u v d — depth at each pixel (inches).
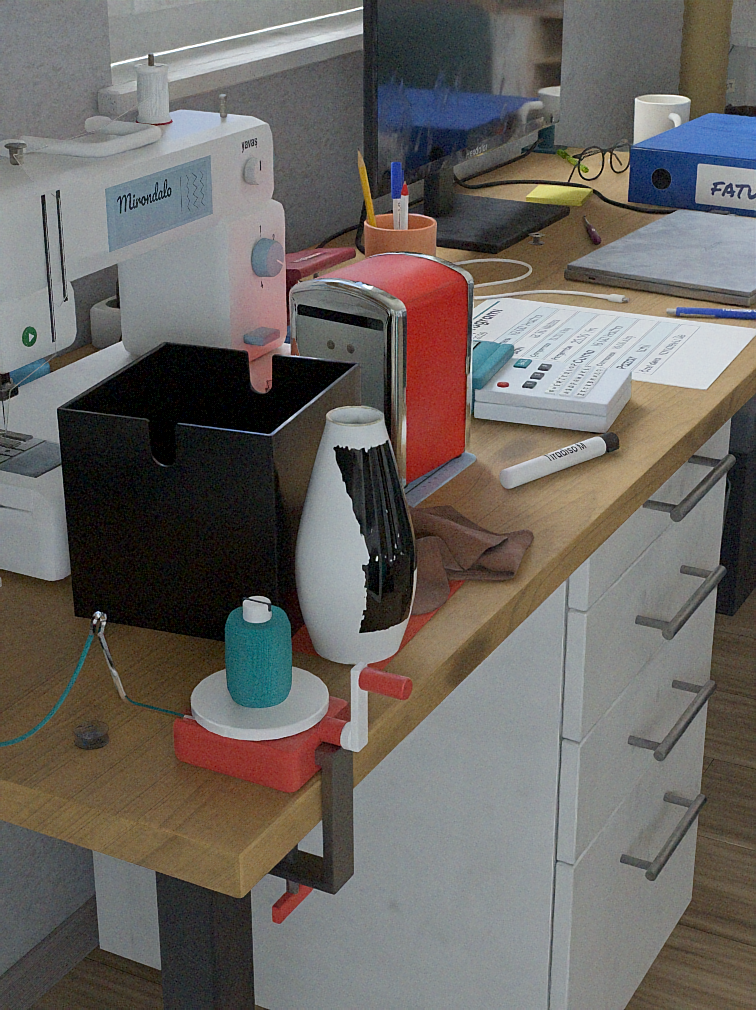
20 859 74.40
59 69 67.13
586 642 59.54
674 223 84.17
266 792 38.40
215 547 43.96
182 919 38.27
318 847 68.51
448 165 82.66
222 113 55.32
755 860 86.53
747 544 111.53
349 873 40.30
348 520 42.07
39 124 66.67
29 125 66.16
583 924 65.35
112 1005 76.37
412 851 66.26
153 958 75.41
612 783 65.35
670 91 130.91
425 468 55.13
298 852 41.00
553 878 63.64
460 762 63.67
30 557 47.76
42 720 38.28
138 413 48.12
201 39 80.70
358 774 40.69
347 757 39.05
